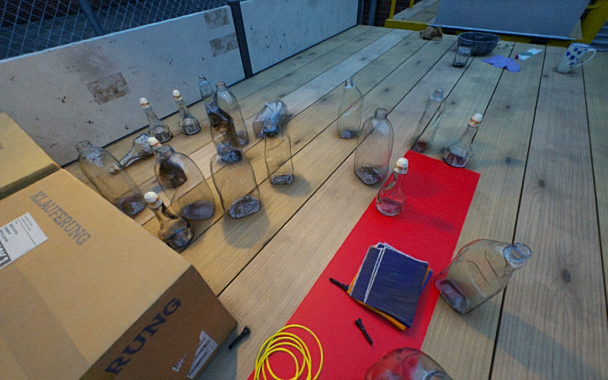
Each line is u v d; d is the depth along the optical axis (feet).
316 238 2.411
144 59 3.681
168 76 4.052
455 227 2.421
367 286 2.007
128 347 1.053
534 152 3.168
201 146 3.618
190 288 1.260
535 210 2.524
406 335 1.790
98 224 1.421
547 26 6.326
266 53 5.539
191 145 3.648
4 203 1.573
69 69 3.074
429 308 1.911
